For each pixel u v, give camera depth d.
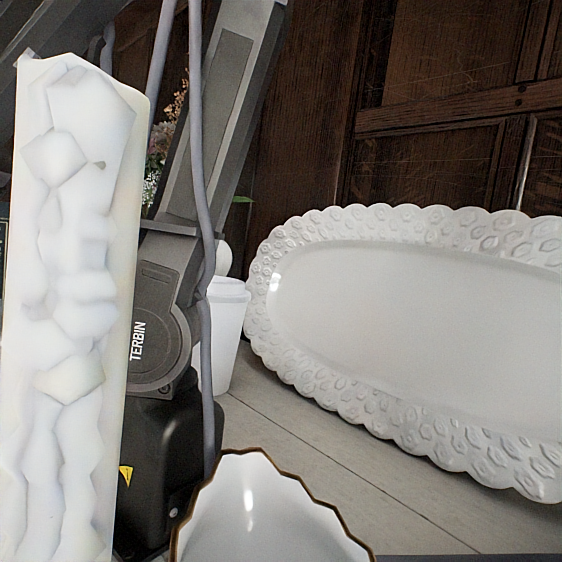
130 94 0.063
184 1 0.983
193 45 0.200
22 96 0.058
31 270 0.056
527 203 0.445
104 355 0.067
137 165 0.067
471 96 0.480
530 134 0.438
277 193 0.733
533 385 0.330
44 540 0.062
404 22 0.559
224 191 0.230
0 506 0.060
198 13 0.198
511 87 0.449
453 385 0.373
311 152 0.674
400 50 0.563
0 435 0.065
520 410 0.332
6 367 0.063
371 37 0.594
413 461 0.359
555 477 0.293
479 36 0.486
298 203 0.694
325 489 0.300
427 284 0.414
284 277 0.557
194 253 0.219
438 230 0.401
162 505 0.217
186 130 0.219
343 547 0.172
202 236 0.220
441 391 0.378
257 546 0.198
